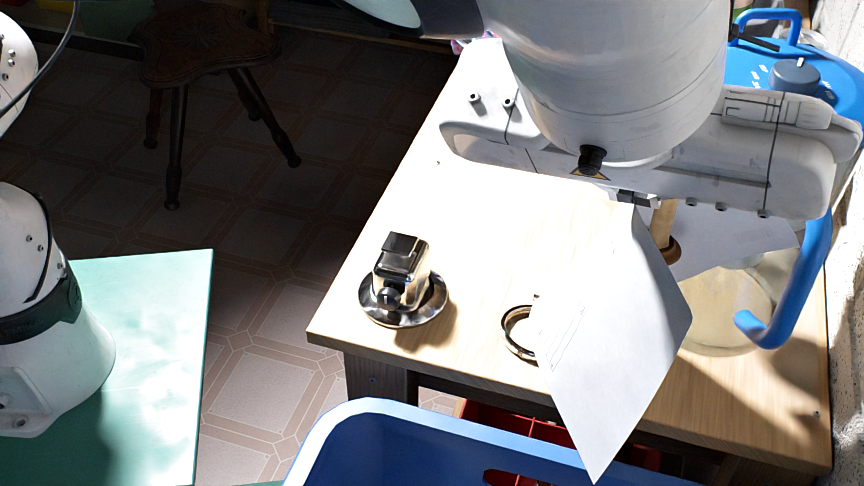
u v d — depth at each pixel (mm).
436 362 713
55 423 838
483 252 815
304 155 2337
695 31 277
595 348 559
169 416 847
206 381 1748
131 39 2021
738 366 713
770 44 350
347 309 757
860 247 709
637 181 424
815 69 571
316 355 1805
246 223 2121
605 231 552
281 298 1929
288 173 2276
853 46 896
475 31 291
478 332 738
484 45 414
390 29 306
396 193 881
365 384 783
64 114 2475
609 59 268
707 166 387
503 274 793
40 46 2773
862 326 655
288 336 1844
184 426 839
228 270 1995
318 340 741
